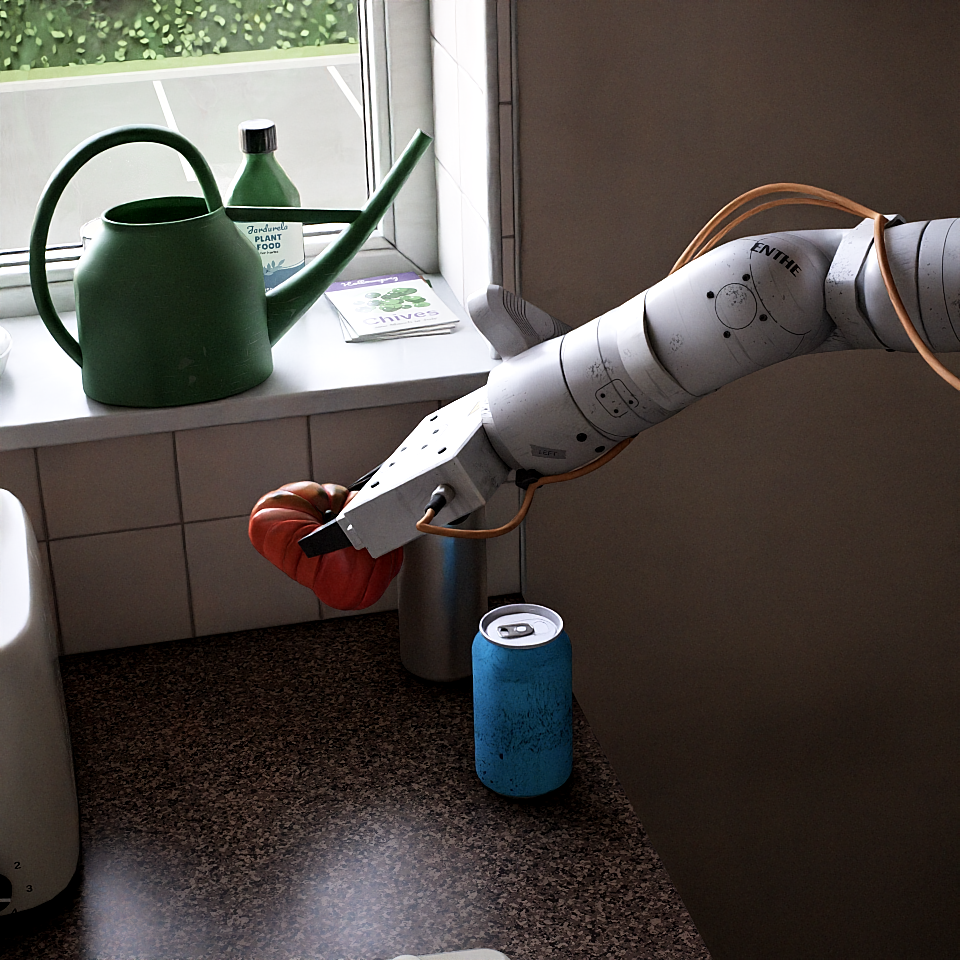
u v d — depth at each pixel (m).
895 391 1.624
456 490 1.150
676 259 1.529
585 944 1.225
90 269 1.423
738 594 1.673
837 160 1.525
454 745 1.422
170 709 1.473
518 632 1.327
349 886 1.281
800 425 1.617
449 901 1.265
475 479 1.150
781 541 1.660
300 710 1.468
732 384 1.587
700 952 1.216
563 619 1.643
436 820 1.343
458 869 1.294
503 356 1.195
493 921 1.247
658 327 1.104
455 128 1.554
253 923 1.250
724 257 1.073
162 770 1.403
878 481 1.657
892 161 1.537
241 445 1.502
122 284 1.413
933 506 1.681
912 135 1.531
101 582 1.524
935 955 1.899
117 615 1.538
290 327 1.495
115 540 1.512
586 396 1.137
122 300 1.417
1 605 1.230
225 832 1.336
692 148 1.494
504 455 1.179
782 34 1.472
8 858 1.222
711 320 1.077
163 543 1.522
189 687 1.500
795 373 1.596
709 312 1.077
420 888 1.278
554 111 1.457
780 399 1.603
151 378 1.441
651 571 1.643
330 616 1.582
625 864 1.295
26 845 1.225
